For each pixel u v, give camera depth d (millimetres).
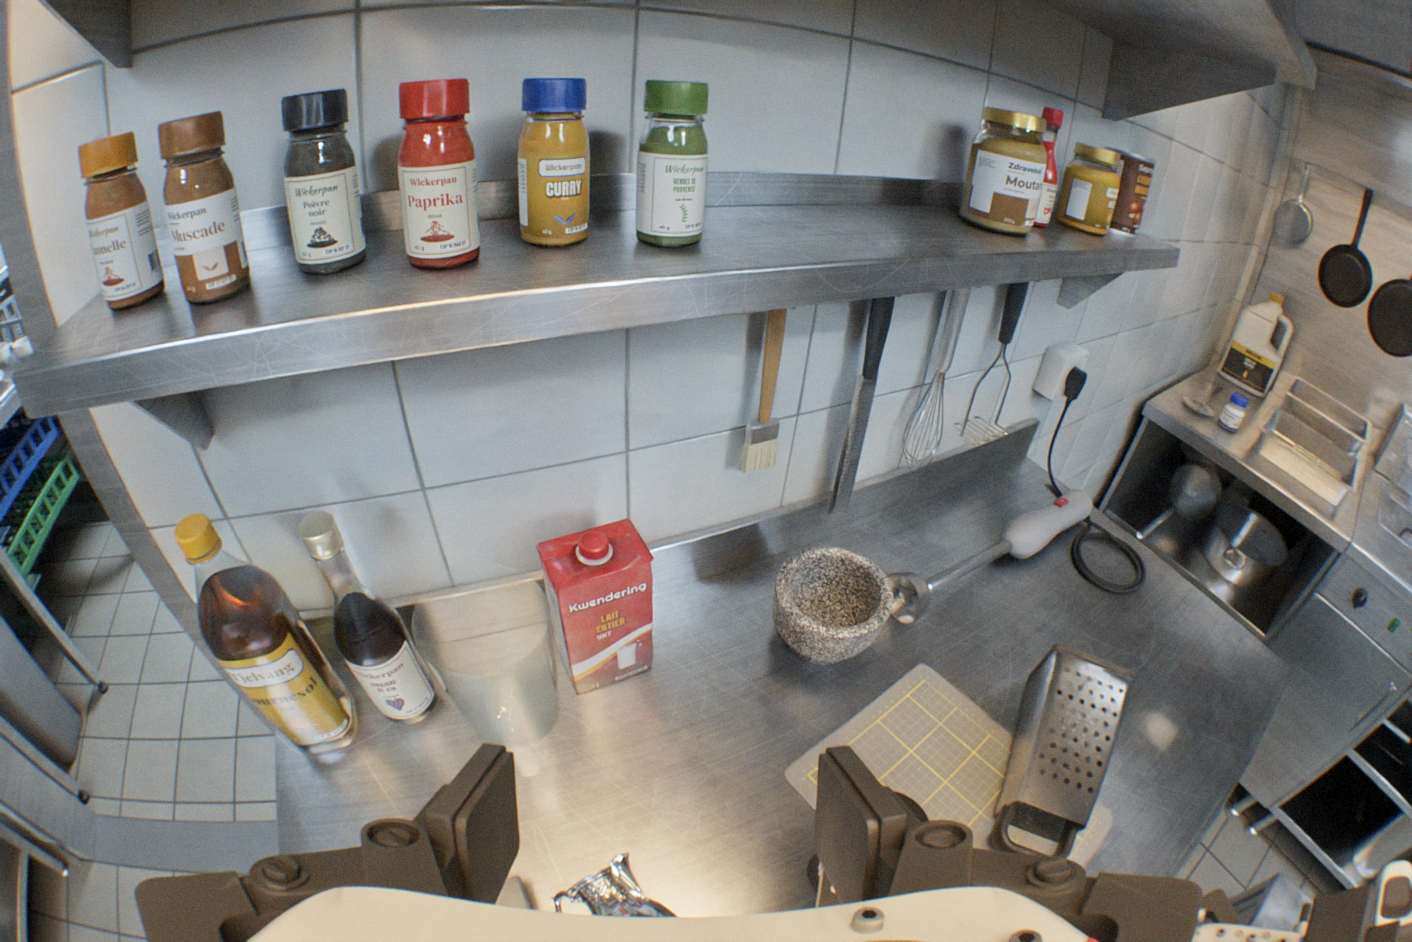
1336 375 1071
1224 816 818
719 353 553
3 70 154
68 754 617
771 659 577
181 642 1146
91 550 1287
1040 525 702
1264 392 1215
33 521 873
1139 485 1454
